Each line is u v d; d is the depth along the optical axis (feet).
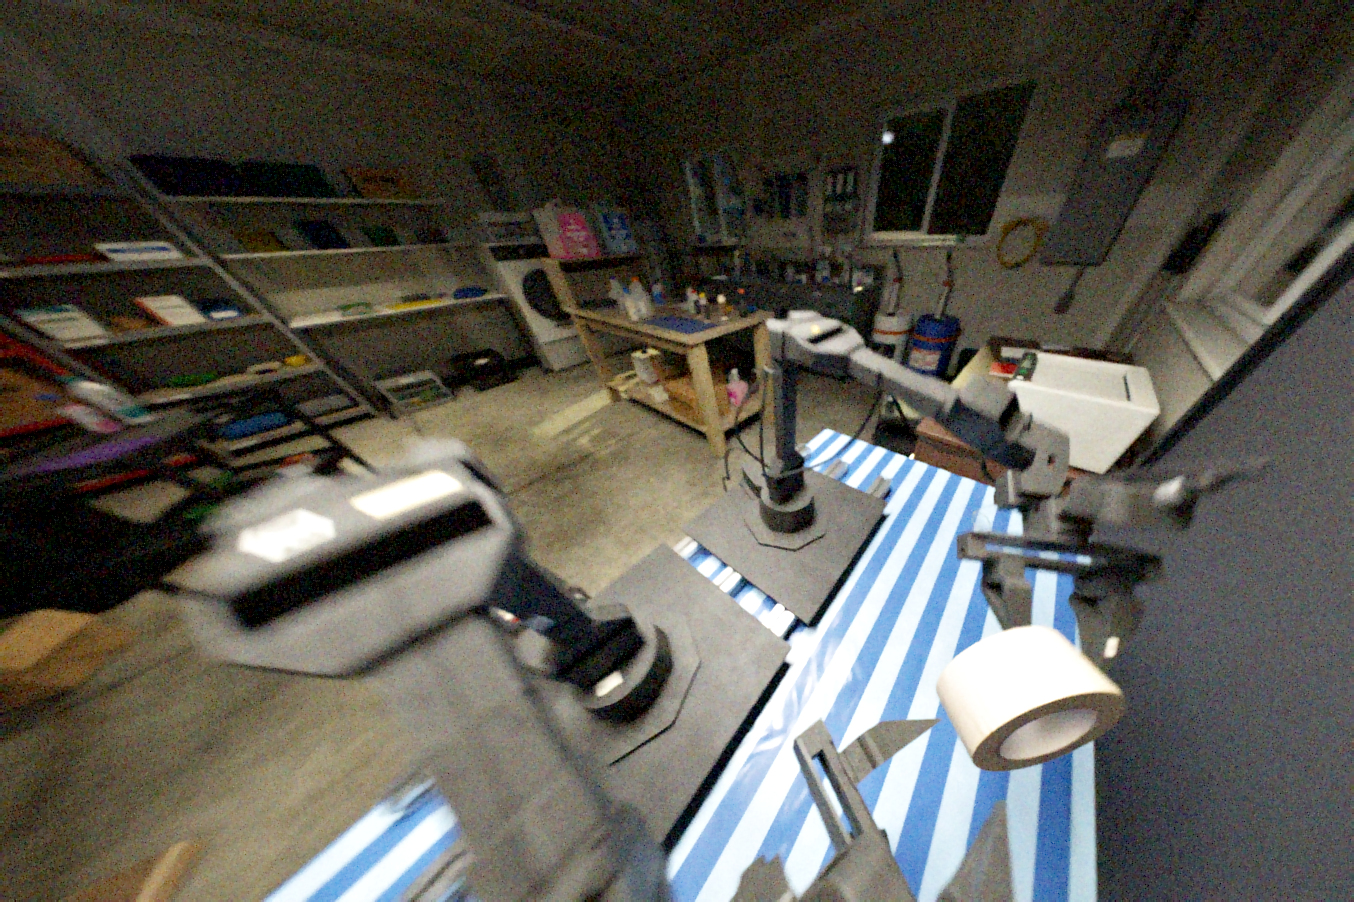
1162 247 6.322
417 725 0.441
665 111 11.454
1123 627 0.768
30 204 6.161
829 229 9.742
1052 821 1.242
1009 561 0.870
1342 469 0.983
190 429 3.687
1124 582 0.803
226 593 0.410
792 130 9.261
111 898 2.603
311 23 7.037
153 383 7.689
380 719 3.645
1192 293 4.664
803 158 9.432
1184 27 4.959
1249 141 4.927
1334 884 0.655
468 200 10.424
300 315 8.796
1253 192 3.970
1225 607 1.133
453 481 0.561
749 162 10.503
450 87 9.328
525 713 0.484
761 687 1.507
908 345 10.563
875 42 7.255
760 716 1.538
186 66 6.713
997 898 0.522
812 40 7.912
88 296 6.825
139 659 4.270
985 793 1.308
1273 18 4.625
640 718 1.404
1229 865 0.817
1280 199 3.876
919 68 7.051
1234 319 3.656
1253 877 0.767
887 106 7.922
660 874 0.540
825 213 9.563
